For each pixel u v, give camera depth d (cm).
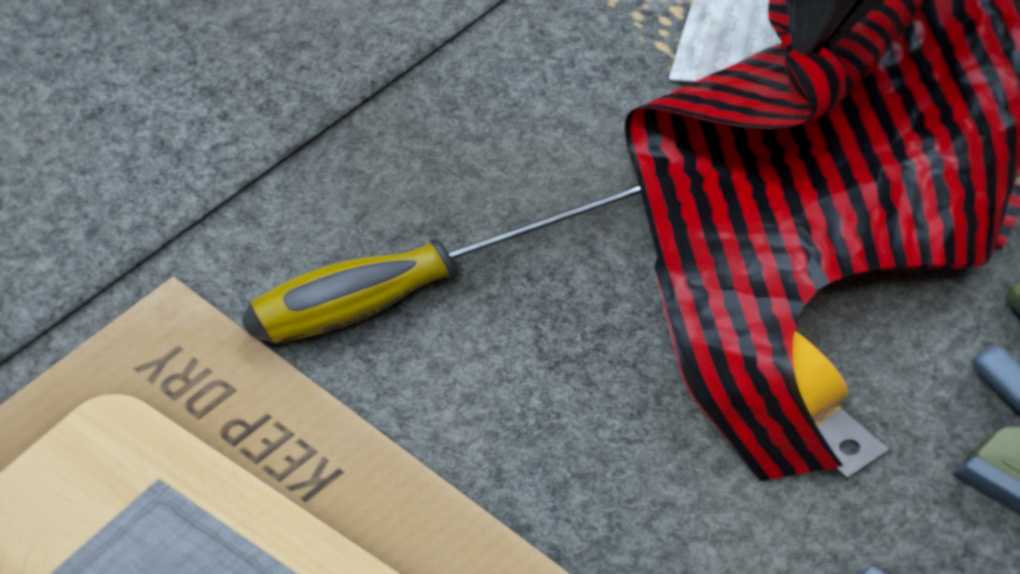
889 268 85.7
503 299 85.9
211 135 89.3
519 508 82.1
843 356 84.1
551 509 82.0
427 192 88.2
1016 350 83.9
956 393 83.2
